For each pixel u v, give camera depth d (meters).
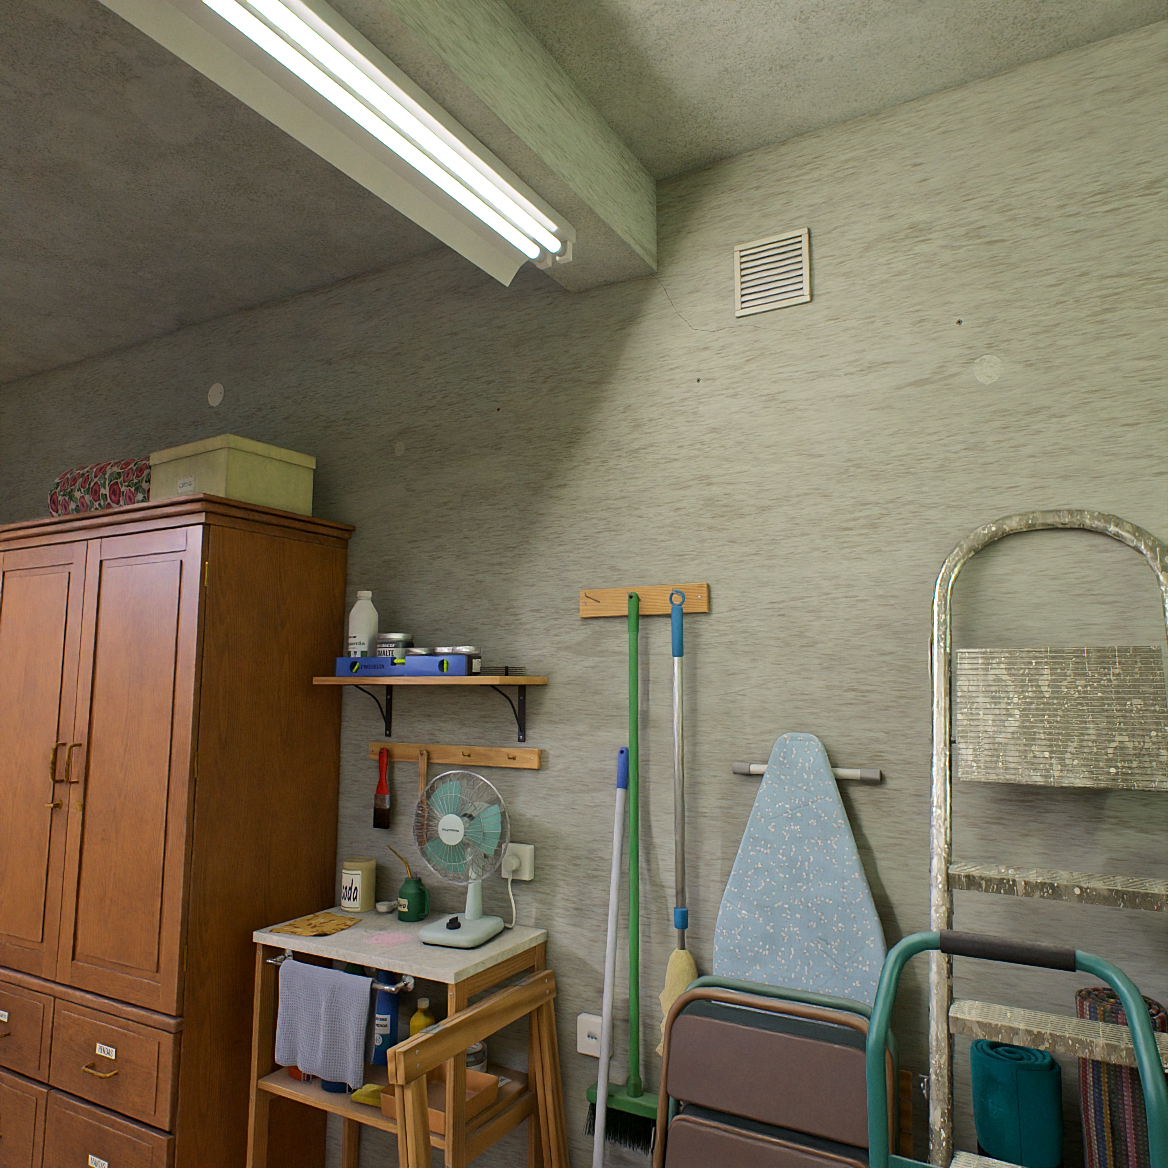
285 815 2.404
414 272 2.657
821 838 1.795
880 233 1.956
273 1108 2.314
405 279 2.673
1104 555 1.674
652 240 2.220
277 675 2.409
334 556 2.621
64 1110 2.251
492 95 1.612
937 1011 1.500
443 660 2.195
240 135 2.083
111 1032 2.192
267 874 2.340
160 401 3.229
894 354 1.912
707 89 1.919
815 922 1.762
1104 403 1.701
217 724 2.233
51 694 2.490
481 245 1.969
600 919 2.119
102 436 3.392
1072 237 1.761
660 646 2.117
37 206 2.395
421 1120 1.662
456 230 1.895
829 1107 1.519
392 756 2.475
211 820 2.201
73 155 2.164
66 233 2.537
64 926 2.340
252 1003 2.275
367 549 2.632
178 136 2.087
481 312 2.509
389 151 1.661
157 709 2.246
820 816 1.807
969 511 1.802
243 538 2.337
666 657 2.106
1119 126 1.741
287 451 2.536
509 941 2.084
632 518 2.192
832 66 1.848
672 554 2.127
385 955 1.975
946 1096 1.452
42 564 2.581
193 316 3.104
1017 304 1.799
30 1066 2.342
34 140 2.105
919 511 1.851
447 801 2.148
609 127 2.039
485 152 1.711
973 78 1.884
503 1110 2.012
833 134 2.036
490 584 2.390
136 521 2.377
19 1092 2.354
